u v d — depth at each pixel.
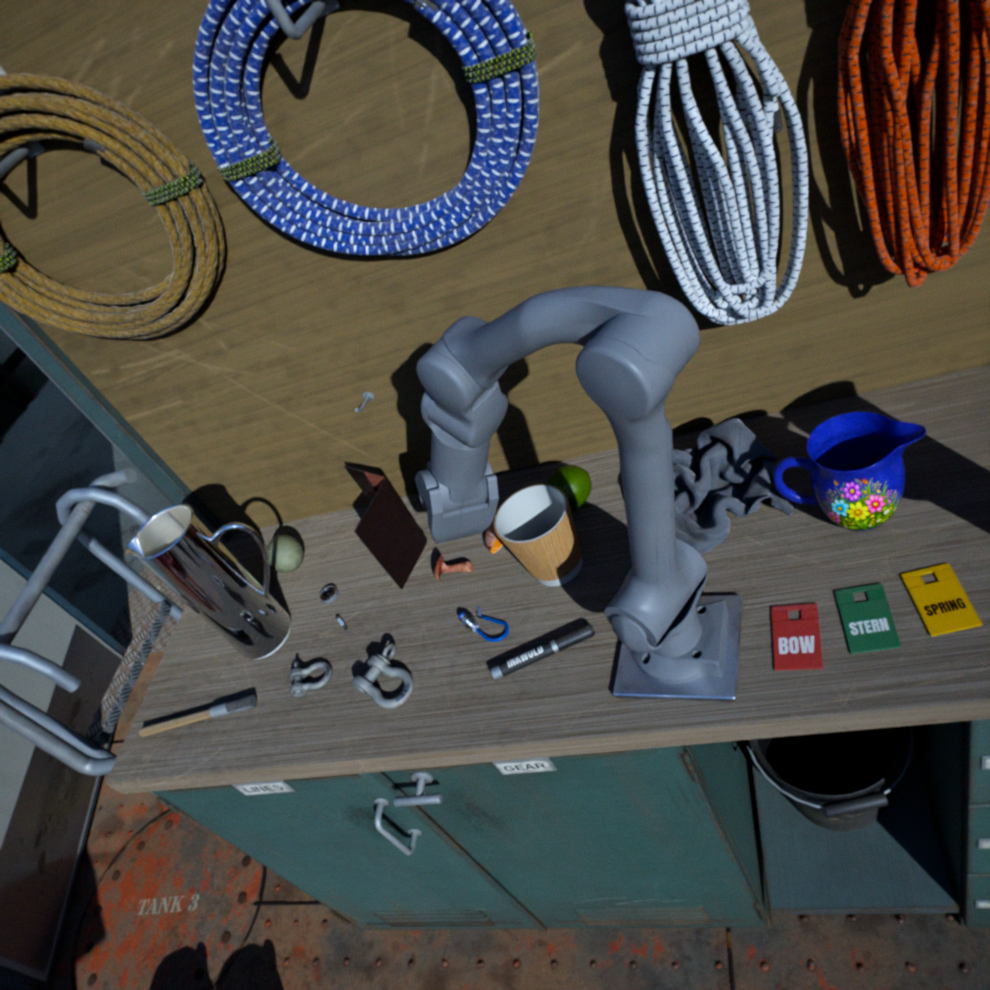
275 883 1.890
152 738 1.187
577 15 0.799
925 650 0.820
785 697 0.845
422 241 0.957
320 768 1.042
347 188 0.958
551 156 0.904
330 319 1.099
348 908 1.556
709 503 1.061
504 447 1.238
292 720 1.101
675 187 0.845
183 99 0.902
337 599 1.234
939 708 0.782
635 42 0.761
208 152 0.944
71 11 0.847
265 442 1.287
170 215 0.967
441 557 1.161
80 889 2.111
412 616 1.145
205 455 1.324
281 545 1.290
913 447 0.999
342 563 1.289
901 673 0.814
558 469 1.146
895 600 0.870
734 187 0.843
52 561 1.222
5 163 0.914
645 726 0.886
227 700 1.179
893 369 1.060
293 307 1.091
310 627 1.215
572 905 1.399
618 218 0.949
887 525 0.938
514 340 0.641
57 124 0.887
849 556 0.930
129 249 1.052
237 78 0.835
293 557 1.289
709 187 0.859
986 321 0.994
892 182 0.812
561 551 1.025
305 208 0.941
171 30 0.850
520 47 0.785
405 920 1.569
